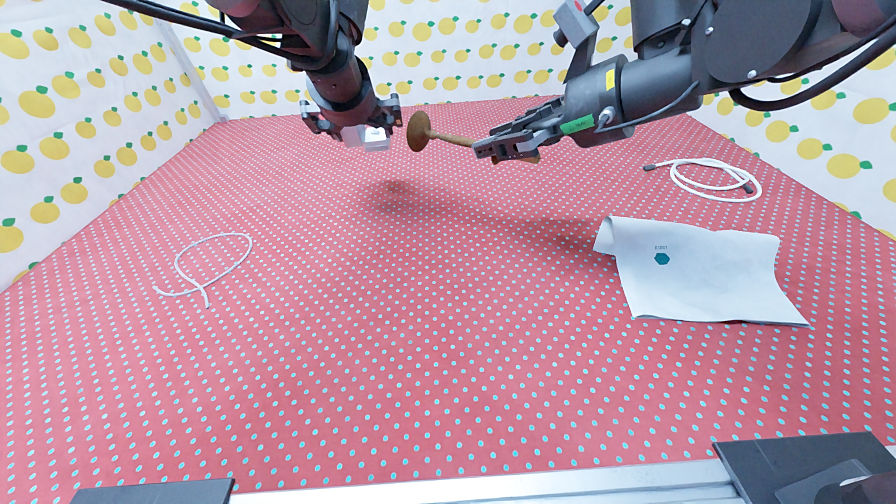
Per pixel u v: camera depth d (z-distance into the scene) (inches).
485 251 18.95
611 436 11.51
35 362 15.11
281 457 11.61
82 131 23.58
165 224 22.87
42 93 21.36
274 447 11.86
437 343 14.65
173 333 15.89
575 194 22.73
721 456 9.43
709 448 11.07
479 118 34.06
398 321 15.66
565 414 12.13
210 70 34.37
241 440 12.10
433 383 13.30
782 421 11.55
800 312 14.77
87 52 24.32
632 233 17.55
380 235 20.60
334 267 18.68
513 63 35.42
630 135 11.64
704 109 29.75
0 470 11.82
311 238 20.77
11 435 12.72
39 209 20.74
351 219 22.05
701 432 11.44
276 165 28.68
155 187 26.96
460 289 16.92
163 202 25.10
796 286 15.85
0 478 11.62
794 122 22.31
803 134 21.82
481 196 23.22
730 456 9.37
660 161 25.42
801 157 22.04
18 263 19.54
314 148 30.86
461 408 12.50
